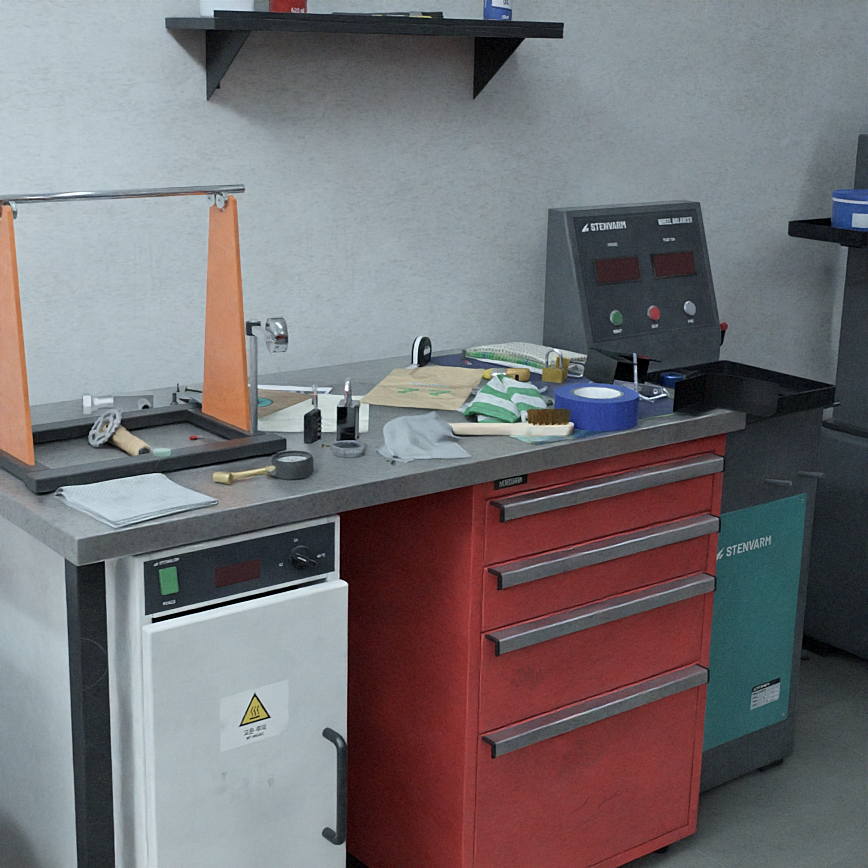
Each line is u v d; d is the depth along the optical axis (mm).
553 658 2479
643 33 3192
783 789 3087
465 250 3016
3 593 2313
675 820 2782
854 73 3657
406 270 2934
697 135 3362
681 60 3279
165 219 2586
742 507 2898
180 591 1967
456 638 2375
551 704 2501
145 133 2528
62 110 2429
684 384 2554
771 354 3691
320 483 2098
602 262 2987
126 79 2486
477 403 2449
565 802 2577
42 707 2248
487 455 2261
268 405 2517
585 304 2955
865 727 3379
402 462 2212
